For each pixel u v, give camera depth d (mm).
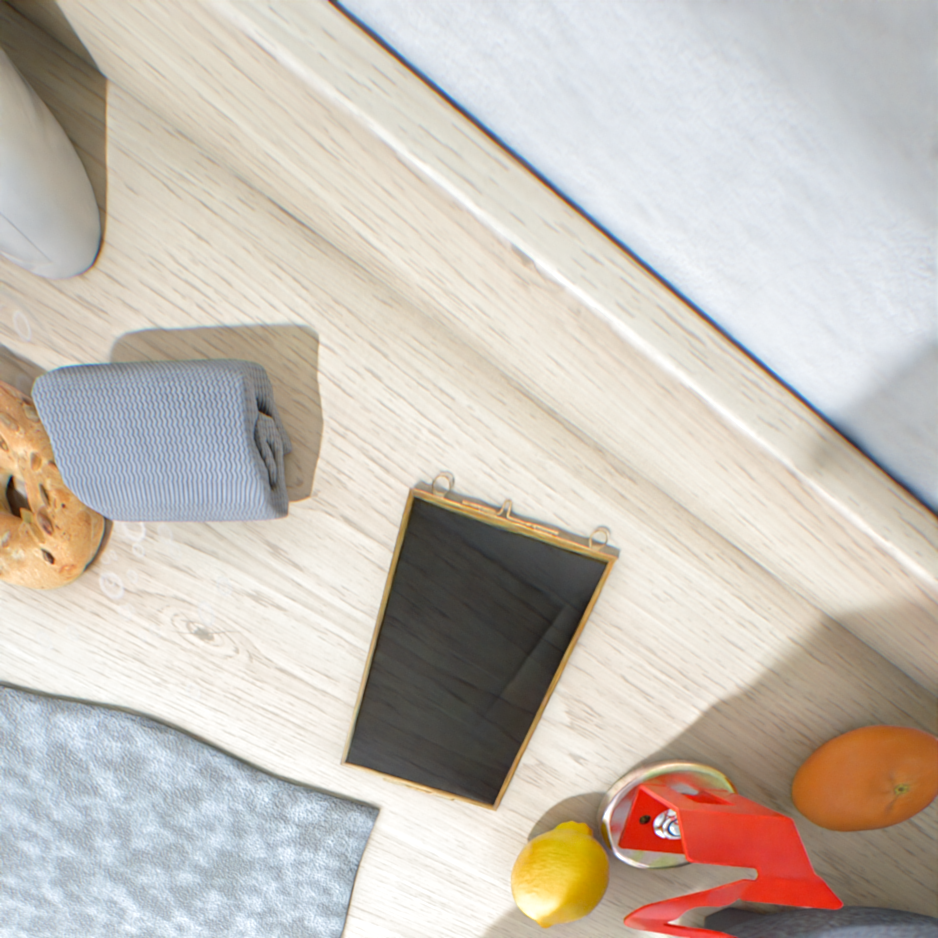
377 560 241
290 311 197
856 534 172
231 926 386
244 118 152
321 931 377
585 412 193
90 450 190
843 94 91
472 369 201
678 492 209
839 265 117
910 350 125
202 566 251
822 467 160
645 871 324
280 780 311
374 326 197
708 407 156
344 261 188
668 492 213
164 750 305
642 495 217
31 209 170
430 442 215
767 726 266
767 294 132
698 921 342
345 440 217
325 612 257
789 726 265
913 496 166
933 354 123
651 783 272
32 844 359
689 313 144
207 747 301
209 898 372
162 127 174
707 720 267
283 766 308
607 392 176
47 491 219
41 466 215
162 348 207
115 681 289
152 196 184
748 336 146
